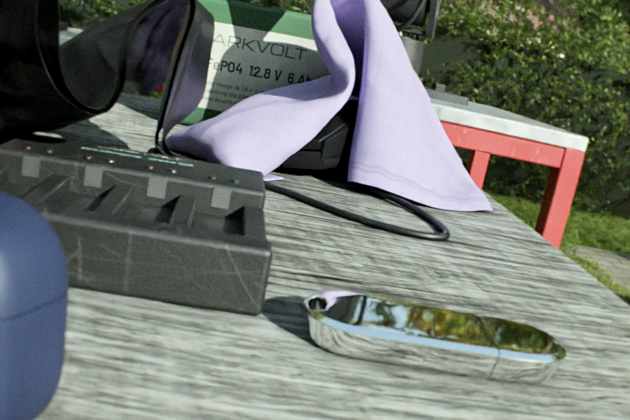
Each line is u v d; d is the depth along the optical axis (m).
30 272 0.087
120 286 0.159
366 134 0.337
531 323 0.204
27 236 0.089
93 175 0.212
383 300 0.169
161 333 0.146
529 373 0.152
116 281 0.159
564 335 0.194
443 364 0.152
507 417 0.138
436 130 0.376
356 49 0.388
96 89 0.220
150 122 0.438
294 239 0.239
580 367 0.171
